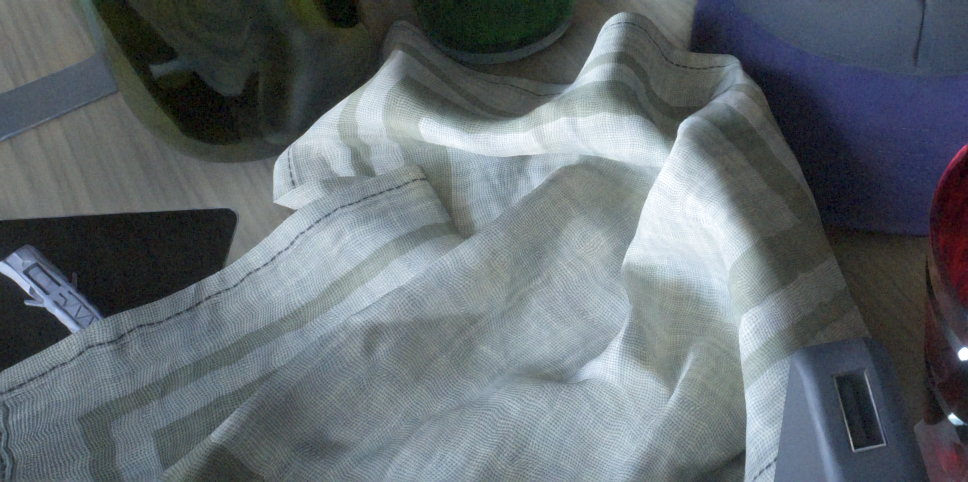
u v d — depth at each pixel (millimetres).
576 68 443
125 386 337
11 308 359
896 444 181
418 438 322
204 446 301
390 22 459
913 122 412
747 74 416
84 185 395
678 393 320
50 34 448
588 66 397
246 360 345
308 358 319
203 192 394
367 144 394
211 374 341
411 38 419
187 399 335
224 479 304
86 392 335
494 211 388
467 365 344
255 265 365
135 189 394
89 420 329
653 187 351
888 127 410
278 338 350
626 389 330
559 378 340
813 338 319
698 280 363
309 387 318
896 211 386
